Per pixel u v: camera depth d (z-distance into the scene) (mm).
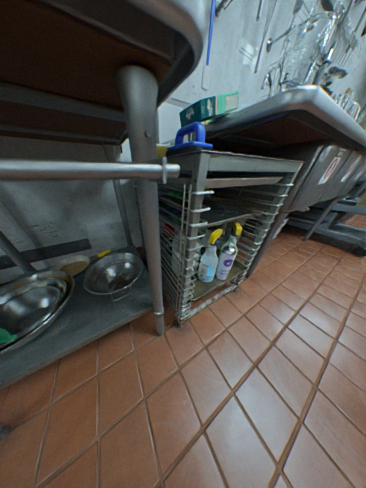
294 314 723
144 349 574
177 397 452
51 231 737
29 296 473
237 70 814
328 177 636
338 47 1101
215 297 733
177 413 423
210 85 779
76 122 321
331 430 398
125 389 468
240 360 543
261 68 885
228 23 677
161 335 619
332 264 1120
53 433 388
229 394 461
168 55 137
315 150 484
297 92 237
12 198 596
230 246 543
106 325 435
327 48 1085
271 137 438
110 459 354
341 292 858
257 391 467
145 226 263
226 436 387
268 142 502
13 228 649
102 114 258
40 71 155
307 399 452
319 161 496
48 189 643
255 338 616
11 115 284
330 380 493
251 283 919
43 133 399
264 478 335
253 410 429
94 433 389
